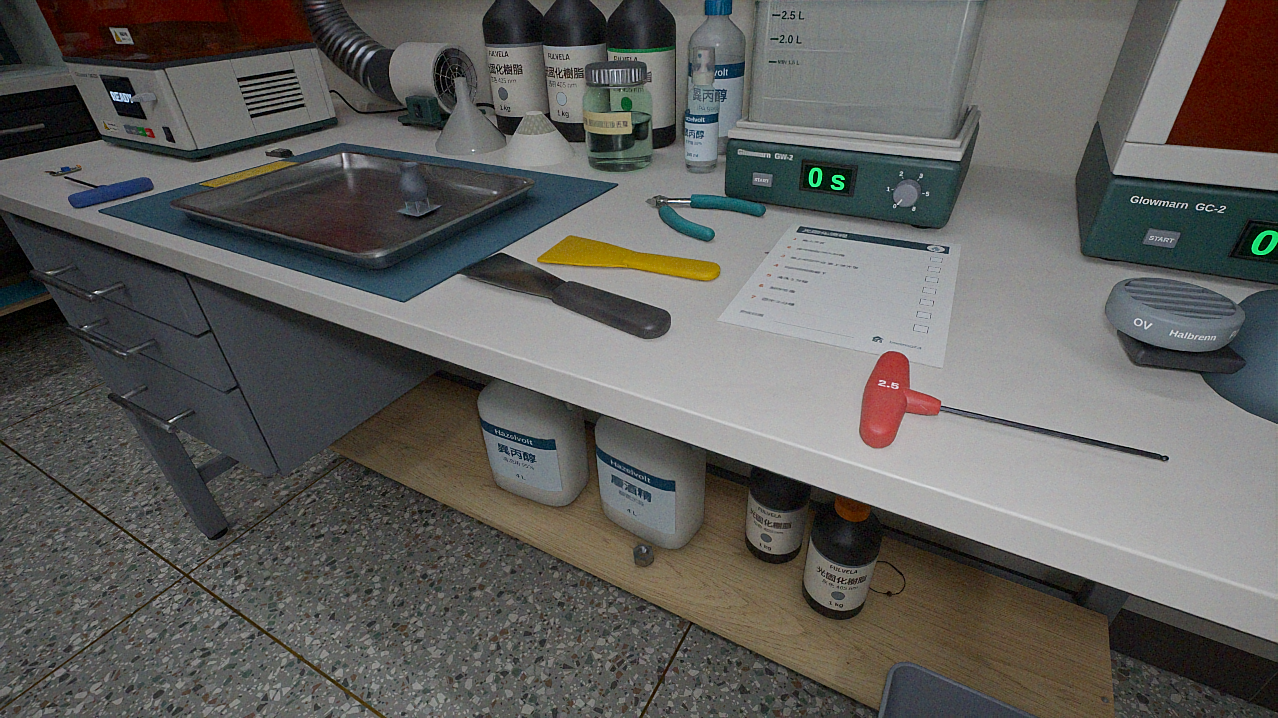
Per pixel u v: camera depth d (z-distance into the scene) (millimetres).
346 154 765
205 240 585
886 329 415
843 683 793
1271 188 417
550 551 992
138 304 779
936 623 860
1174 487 289
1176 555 257
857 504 786
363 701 959
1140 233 465
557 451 987
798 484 870
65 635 1070
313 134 965
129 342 871
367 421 1280
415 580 1146
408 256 530
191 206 603
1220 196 432
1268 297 359
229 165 823
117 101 849
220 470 1219
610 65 699
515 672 992
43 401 1667
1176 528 269
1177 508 278
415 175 603
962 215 592
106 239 647
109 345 799
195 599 1125
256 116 903
